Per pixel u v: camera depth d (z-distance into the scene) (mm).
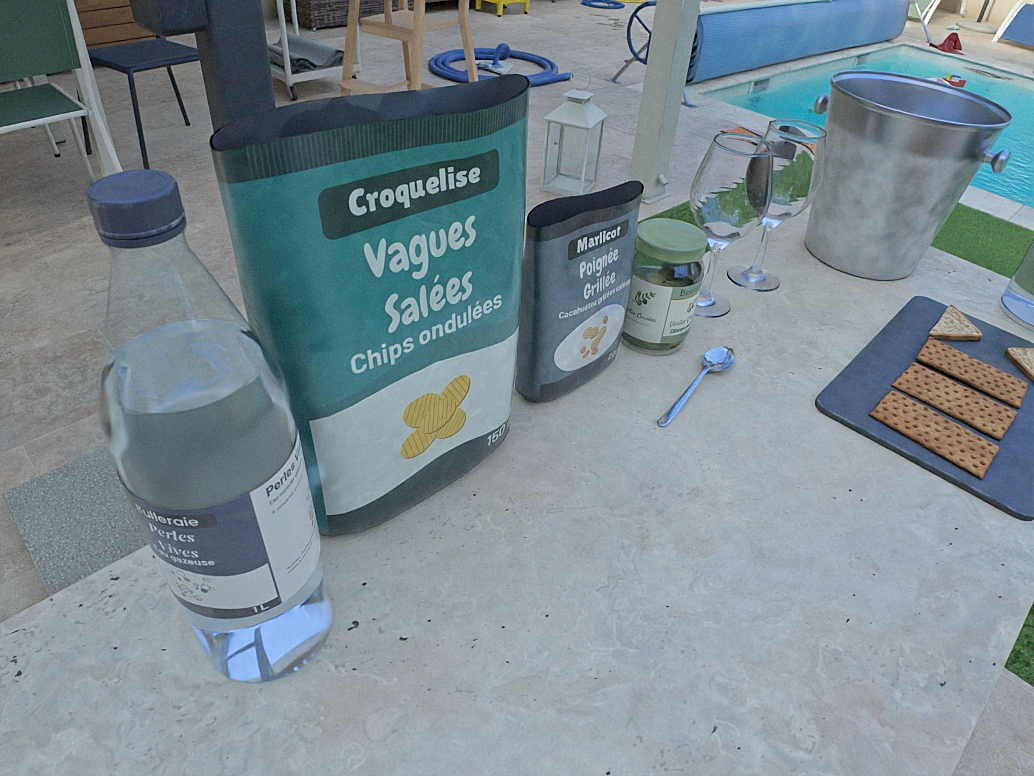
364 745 365
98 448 1605
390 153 336
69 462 1564
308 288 340
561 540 483
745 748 375
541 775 359
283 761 355
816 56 5535
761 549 487
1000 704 1227
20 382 1772
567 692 396
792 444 576
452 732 374
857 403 614
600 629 430
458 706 386
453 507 501
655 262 2502
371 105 366
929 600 459
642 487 528
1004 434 592
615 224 536
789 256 850
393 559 462
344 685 391
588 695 395
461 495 511
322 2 5016
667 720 386
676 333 647
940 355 673
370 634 417
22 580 1310
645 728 382
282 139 296
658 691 399
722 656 419
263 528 310
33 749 347
